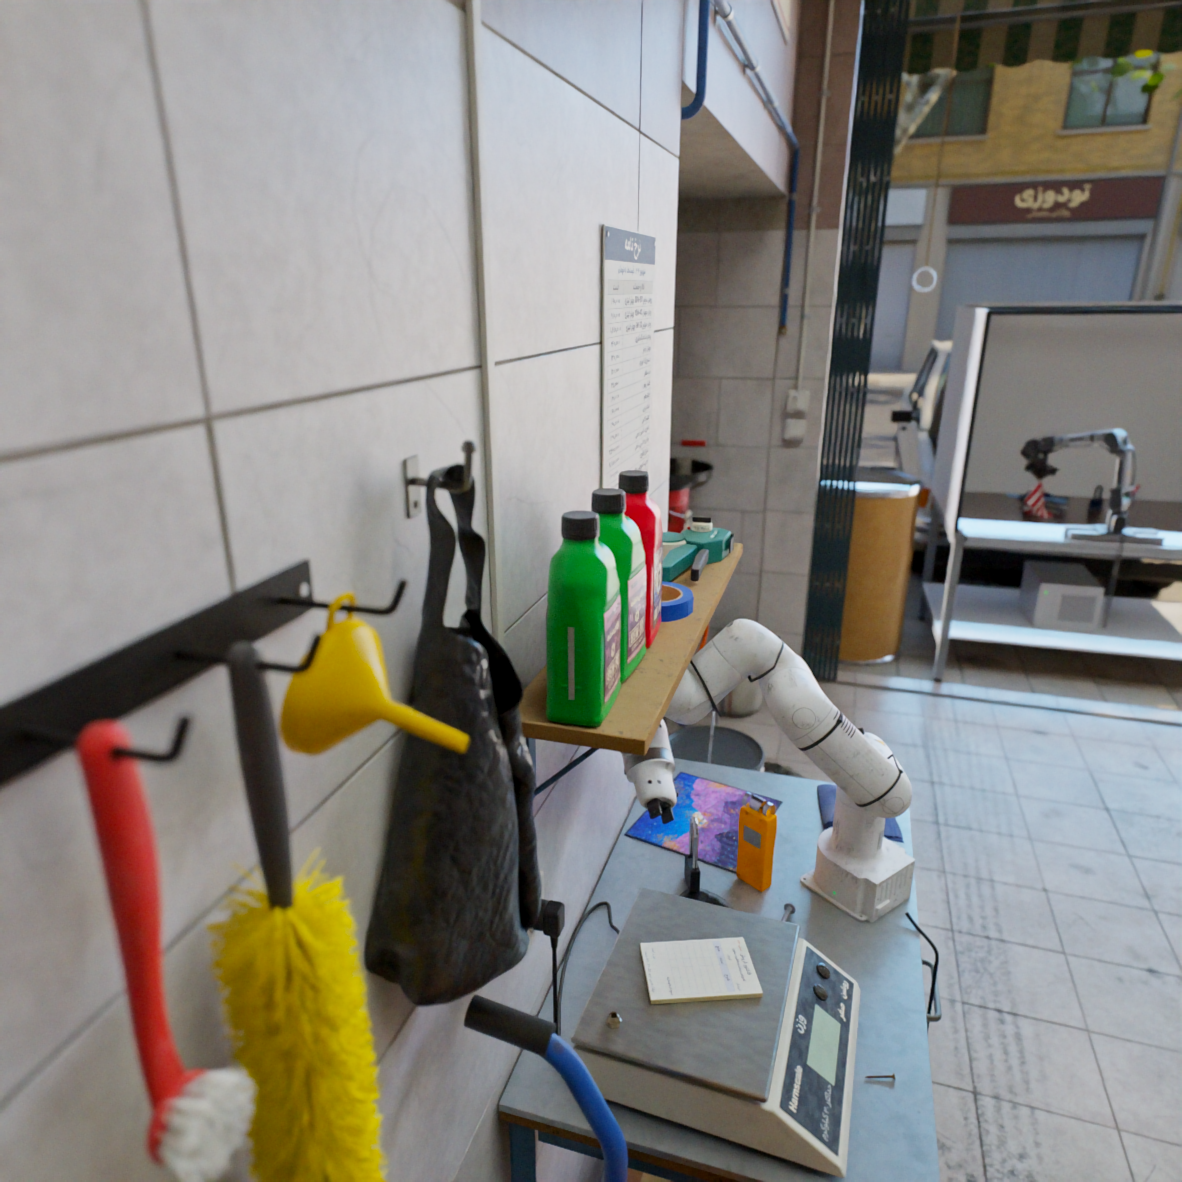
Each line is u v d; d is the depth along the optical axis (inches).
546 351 39.23
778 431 147.23
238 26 19.05
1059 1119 78.83
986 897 106.84
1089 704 156.14
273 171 20.52
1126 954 98.03
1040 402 176.87
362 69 23.58
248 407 20.43
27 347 14.95
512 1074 43.99
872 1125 41.41
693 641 45.79
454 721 28.03
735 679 51.31
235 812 21.40
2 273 14.42
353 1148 22.08
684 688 50.73
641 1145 40.44
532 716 37.76
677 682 41.94
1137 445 174.84
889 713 152.70
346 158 23.24
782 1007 43.14
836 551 156.46
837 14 126.21
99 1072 18.11
